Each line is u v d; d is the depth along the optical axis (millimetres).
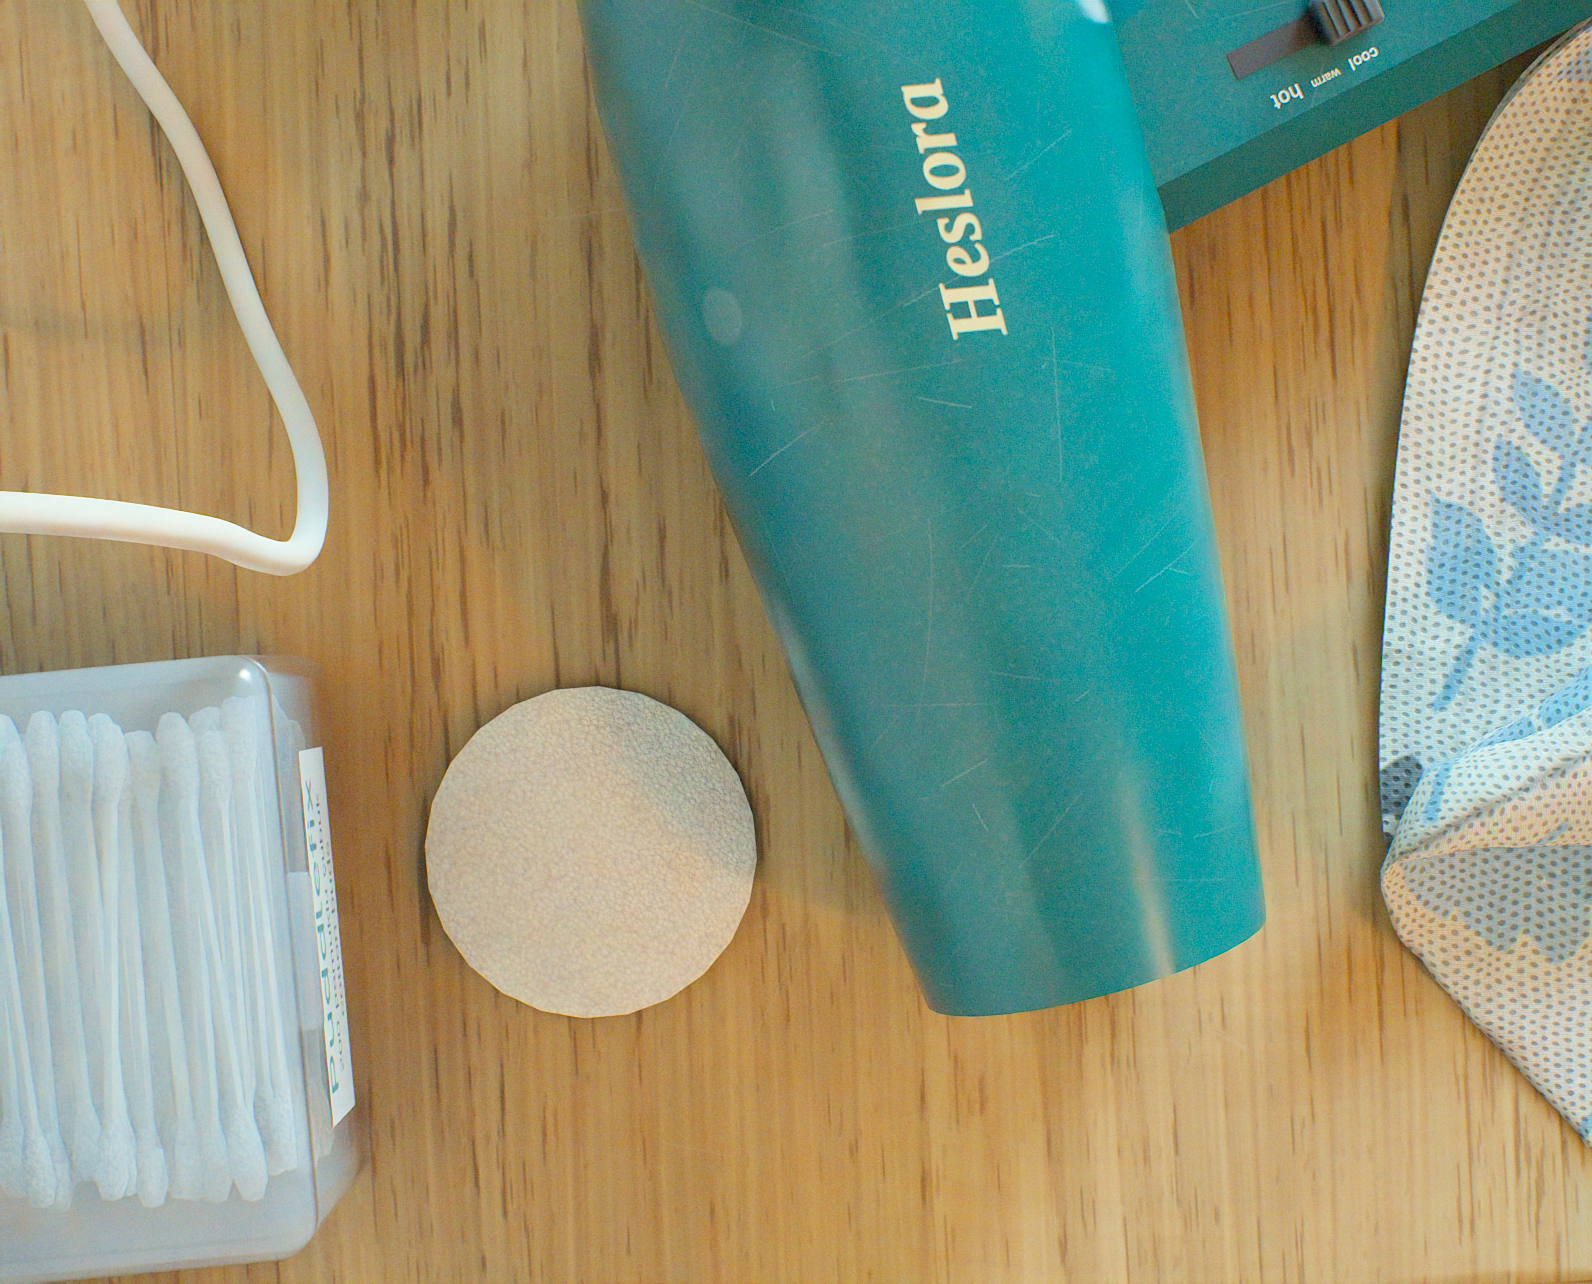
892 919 622
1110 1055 659
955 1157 659
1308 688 659
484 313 659
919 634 590
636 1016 659
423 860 659
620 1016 659
